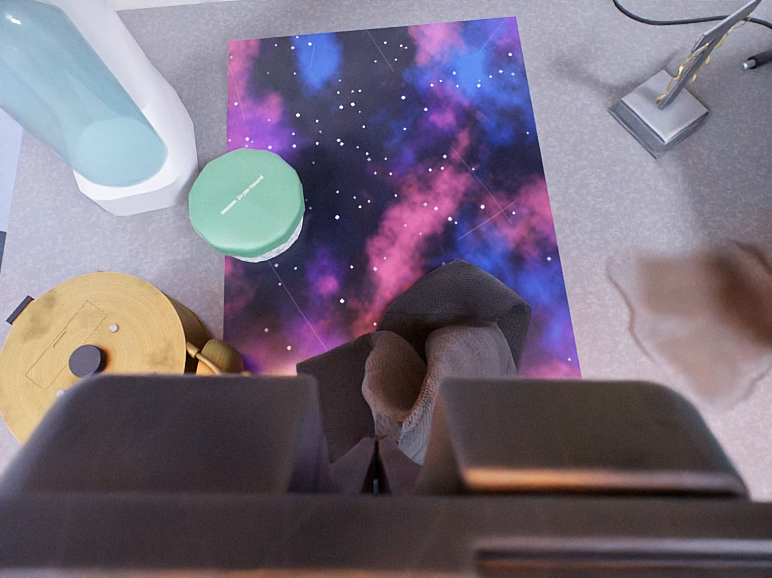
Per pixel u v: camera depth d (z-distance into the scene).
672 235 0.386
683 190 0.396
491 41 0.442
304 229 0.398
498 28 0.446
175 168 0.381
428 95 0.429
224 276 0.389
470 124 0.419
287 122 0.427
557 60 0.435
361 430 0.339
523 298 0.376
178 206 0.409
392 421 0.149
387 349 0.276
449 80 0.433
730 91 0.420
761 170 0.399
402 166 0.411
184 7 0.467
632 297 0.374
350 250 0.392
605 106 0.420
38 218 0.411
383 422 0.145
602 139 0.412
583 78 0.429
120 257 0.398
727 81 0.423
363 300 0.380
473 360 0.243
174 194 0.395
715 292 0.372
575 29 0.444
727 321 0.365
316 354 0.369
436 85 0.432
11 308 0.389
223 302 0.384
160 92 0.374
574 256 0.384
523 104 0.423
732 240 0.383
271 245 0.363
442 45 0.443
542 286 0.378
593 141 0.412
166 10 0.467
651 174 0.401
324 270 0.388
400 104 0.428
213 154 0.421
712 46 0.340
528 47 0.440
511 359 0.316
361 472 0.100
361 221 0.398
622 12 0.446
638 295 0.374
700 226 0.387
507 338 0.365
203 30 0.459
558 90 0.427
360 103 0.429
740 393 0.351
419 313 0.363
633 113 0.401
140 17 0.466
